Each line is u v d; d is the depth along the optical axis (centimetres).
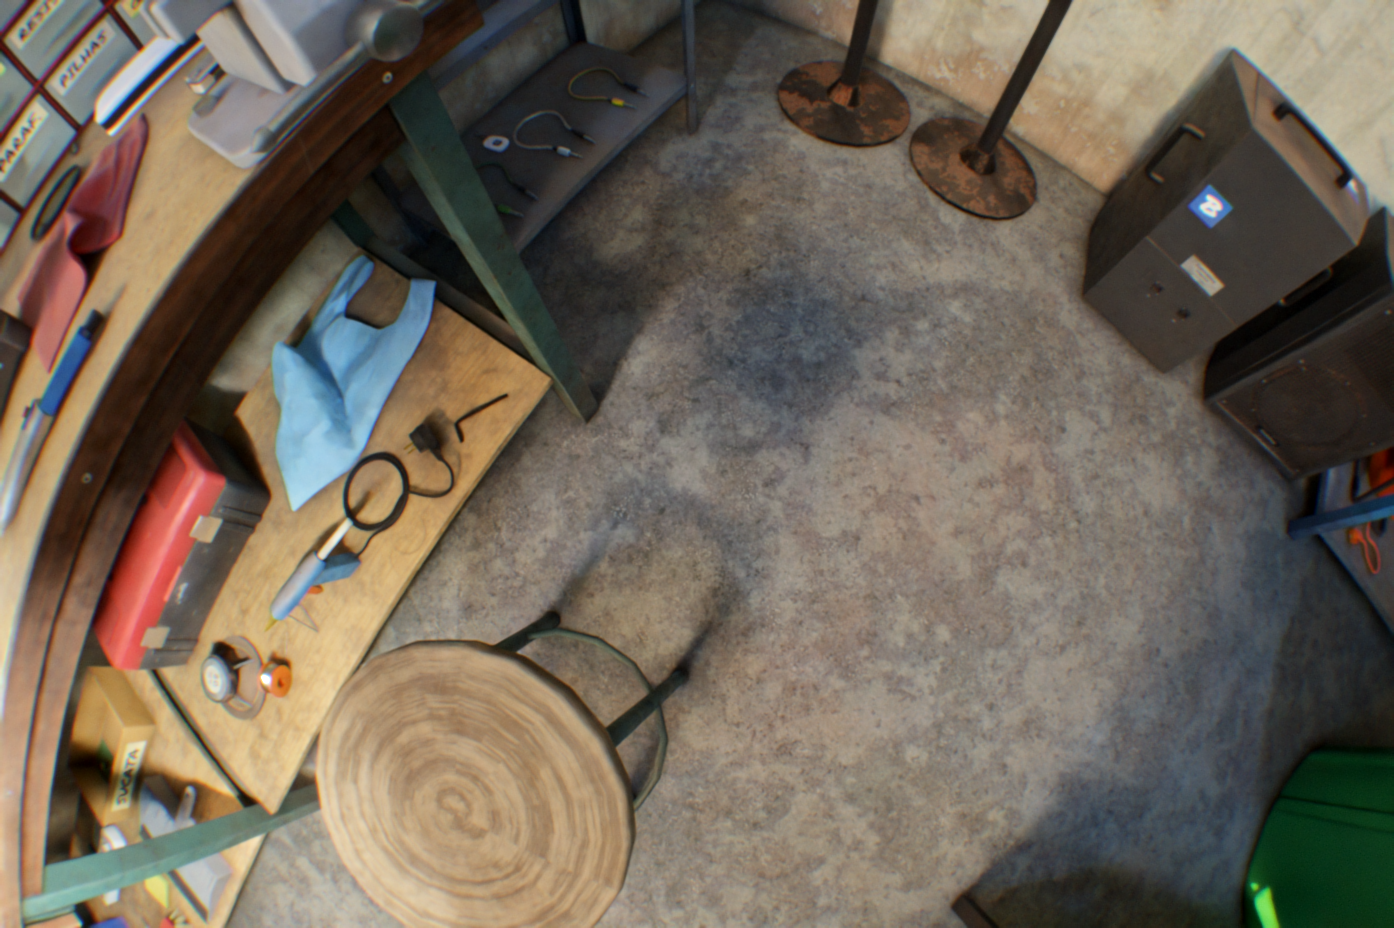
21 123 18.0
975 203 116.8
